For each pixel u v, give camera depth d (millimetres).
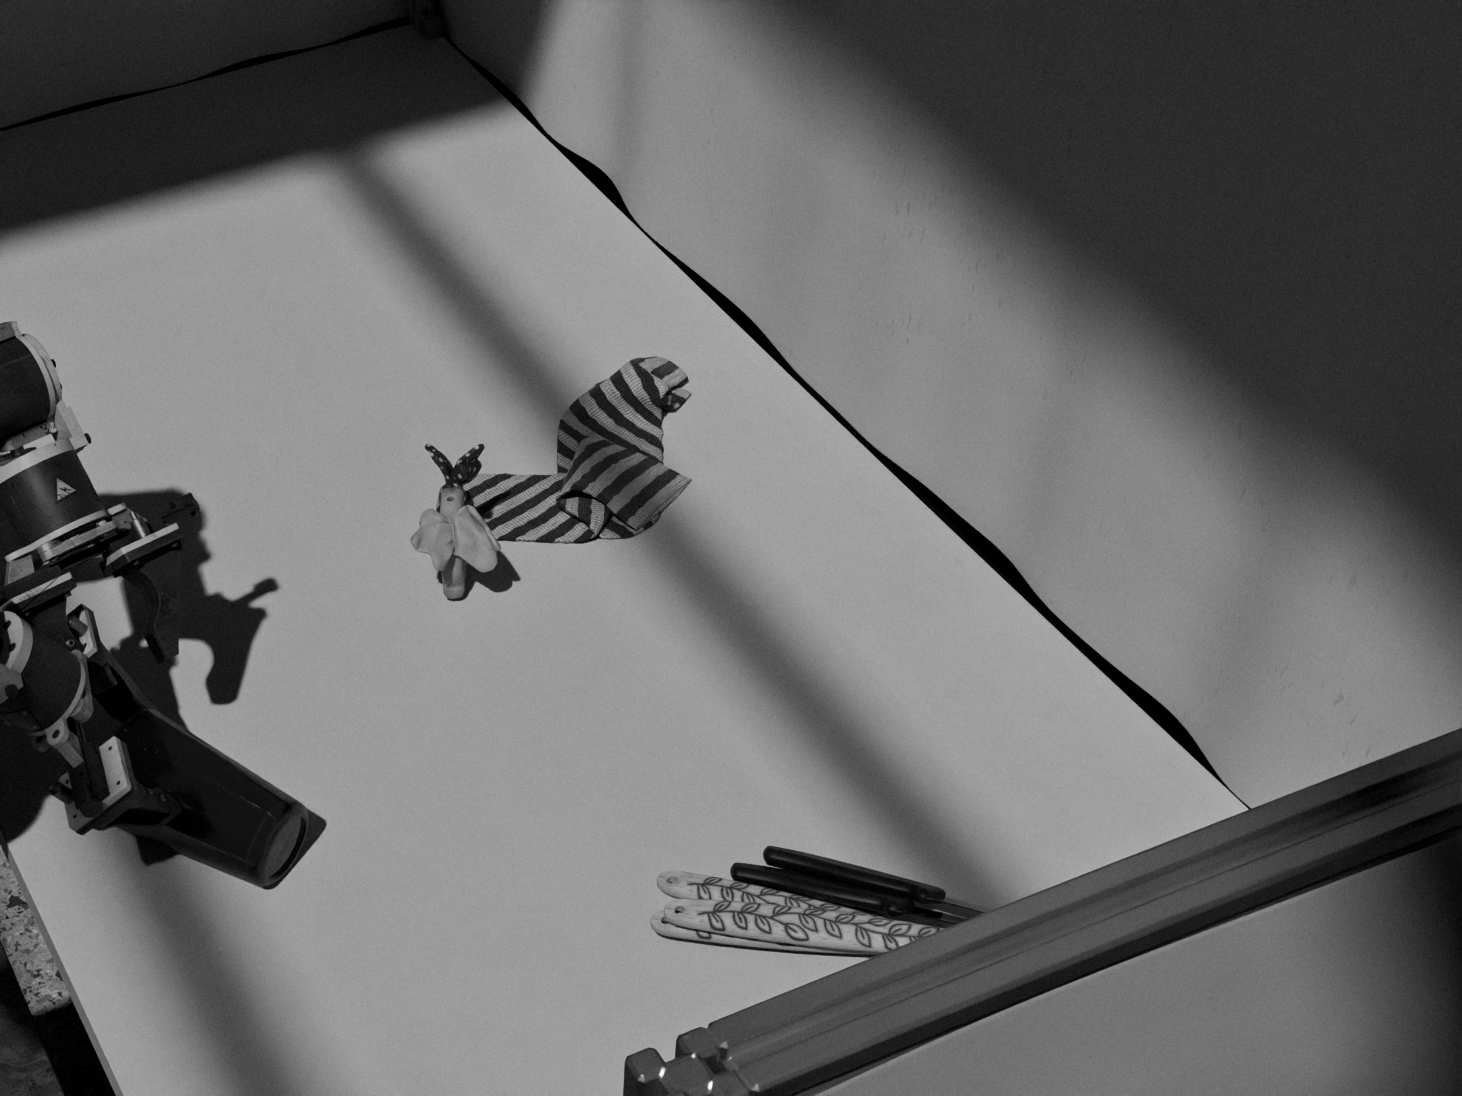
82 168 2047
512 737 1500
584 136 2007
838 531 1637
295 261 1924
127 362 1829
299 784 1478
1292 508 1314
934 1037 490
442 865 1421
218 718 1526
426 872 1417
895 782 1456
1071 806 1435
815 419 1734
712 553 1626
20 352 1390
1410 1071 577
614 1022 1327
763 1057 473
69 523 1384
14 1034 1763
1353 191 1207
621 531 1644
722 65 1743
